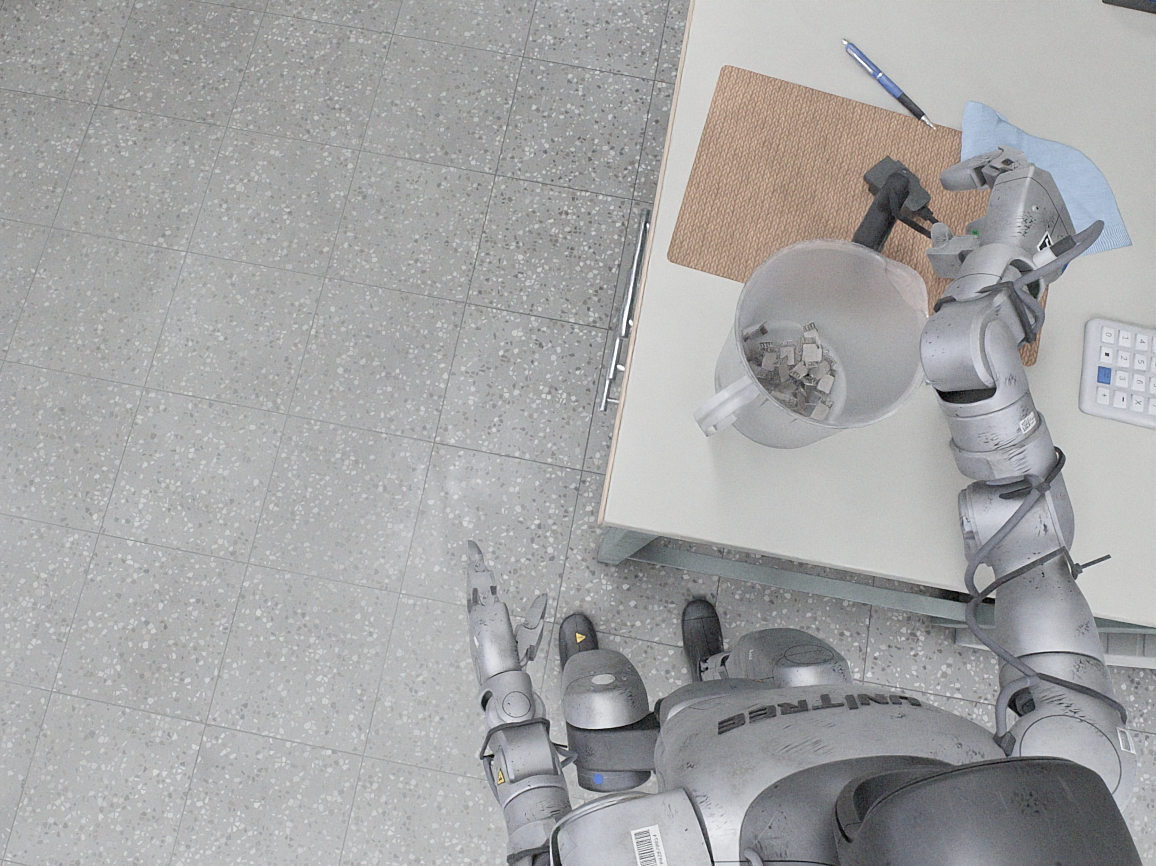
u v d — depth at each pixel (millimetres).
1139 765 1554
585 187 1793
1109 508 798
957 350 560
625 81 1854
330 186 1778
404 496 1633
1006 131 881
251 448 1646
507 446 1661
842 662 913
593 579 1607
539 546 1618
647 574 1612
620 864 472
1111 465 808
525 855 659
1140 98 903
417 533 1617
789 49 904
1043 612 551
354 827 1495
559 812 694
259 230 1751
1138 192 877
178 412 1658
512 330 1716
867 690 571
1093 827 306
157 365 1679
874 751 489
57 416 1650
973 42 913
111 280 1717
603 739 869
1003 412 567
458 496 1636
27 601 1568
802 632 1017
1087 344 827
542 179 1794
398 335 1707
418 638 1573
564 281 1743
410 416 1669
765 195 860
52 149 1781
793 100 886
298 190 1774
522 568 1608
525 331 1716
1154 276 855
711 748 519
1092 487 803
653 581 1609
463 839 1496
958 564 782
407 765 1522
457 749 1530
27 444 1636
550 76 1852
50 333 1688
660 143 1822
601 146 1816
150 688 1539
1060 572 577
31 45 1838
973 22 919
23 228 1738
